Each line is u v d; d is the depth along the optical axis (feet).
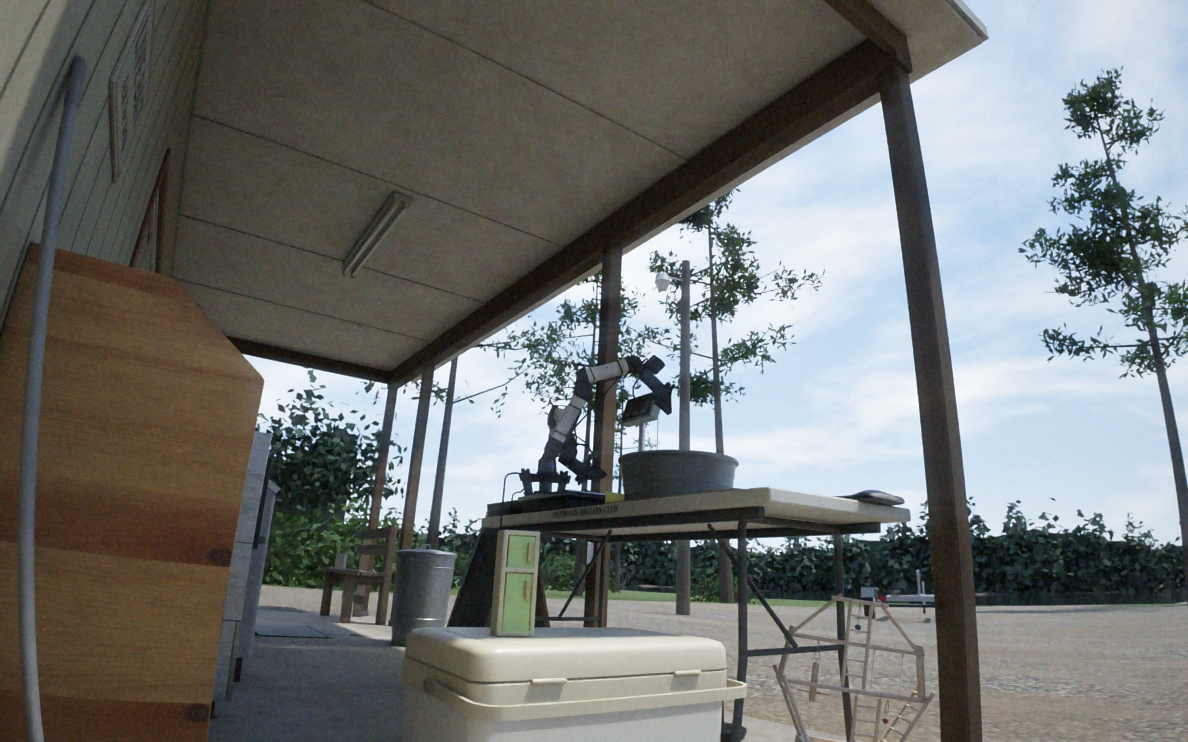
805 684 5.920
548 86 9.510
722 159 10.305
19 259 3.306
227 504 3.795
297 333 20.184
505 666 3.595
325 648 12.225
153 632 3.397
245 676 8.450
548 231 13.571
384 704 7.611
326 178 11.965
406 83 9.515
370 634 15.507
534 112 10.072
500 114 10.143
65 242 4.306
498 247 14.328
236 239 14.335
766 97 9.525
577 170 11.489
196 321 3.915
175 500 3.629
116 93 4.392
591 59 8.964
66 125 3.145
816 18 8.058
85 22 3.207
